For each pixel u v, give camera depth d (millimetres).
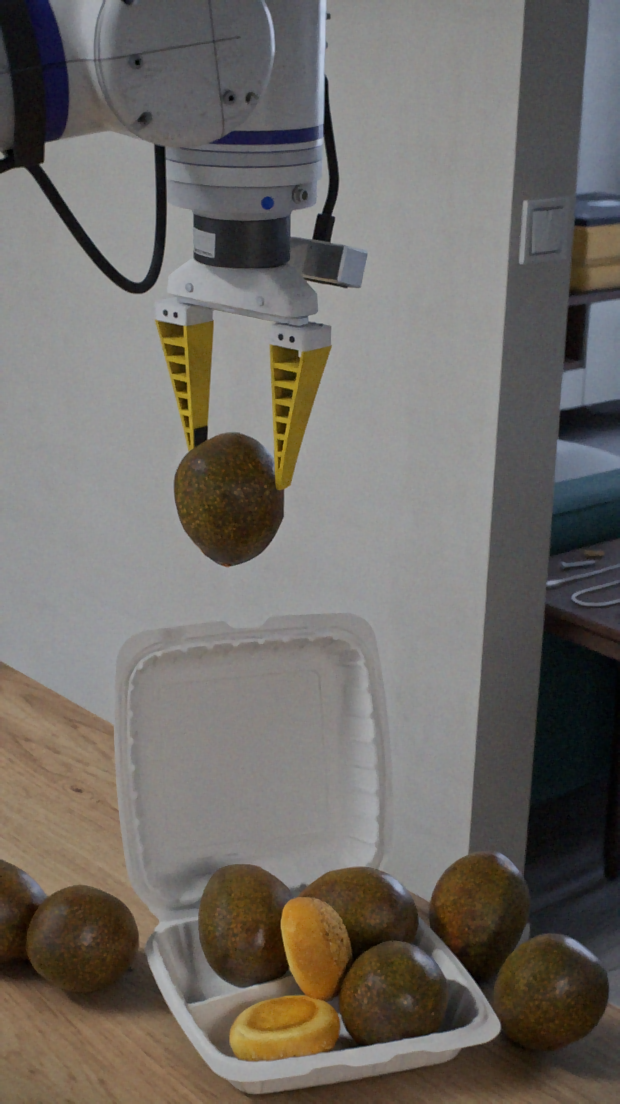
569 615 2716
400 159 2584
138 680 1414
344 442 2774
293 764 1459
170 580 3168
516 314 2503
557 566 2907
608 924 3014
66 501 3369
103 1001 1352
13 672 1927
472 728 2673
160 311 1275
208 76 977
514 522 2606
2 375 3459
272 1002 1295
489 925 1375
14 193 3325
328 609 2868
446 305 2566
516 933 1386
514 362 2524
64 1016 1332
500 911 1378
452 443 2604
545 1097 1259
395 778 2818
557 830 3323
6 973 1383
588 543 3043
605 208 5736
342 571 2828
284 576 2935
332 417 2784
